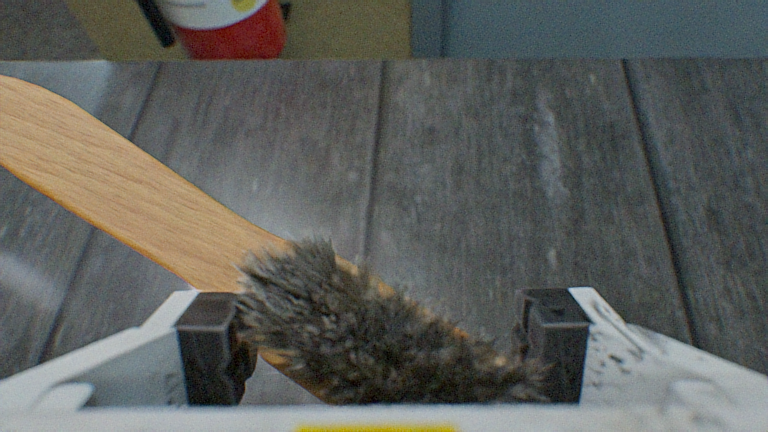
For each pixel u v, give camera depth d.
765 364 0.359
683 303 0.385
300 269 0.092
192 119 0.515
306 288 0.090
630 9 0.901
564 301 0.092
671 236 0.415
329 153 0.481
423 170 0.464
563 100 0.497
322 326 0.088
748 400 0.062
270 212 0.451
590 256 0.410
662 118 0.478
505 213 0.436
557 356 0.085
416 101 0.509
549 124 0.483
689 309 0.382
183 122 0.514
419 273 0.412
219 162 0.484
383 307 0.090
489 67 0.527
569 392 0.088
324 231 0.437
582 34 0.952
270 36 0.688
